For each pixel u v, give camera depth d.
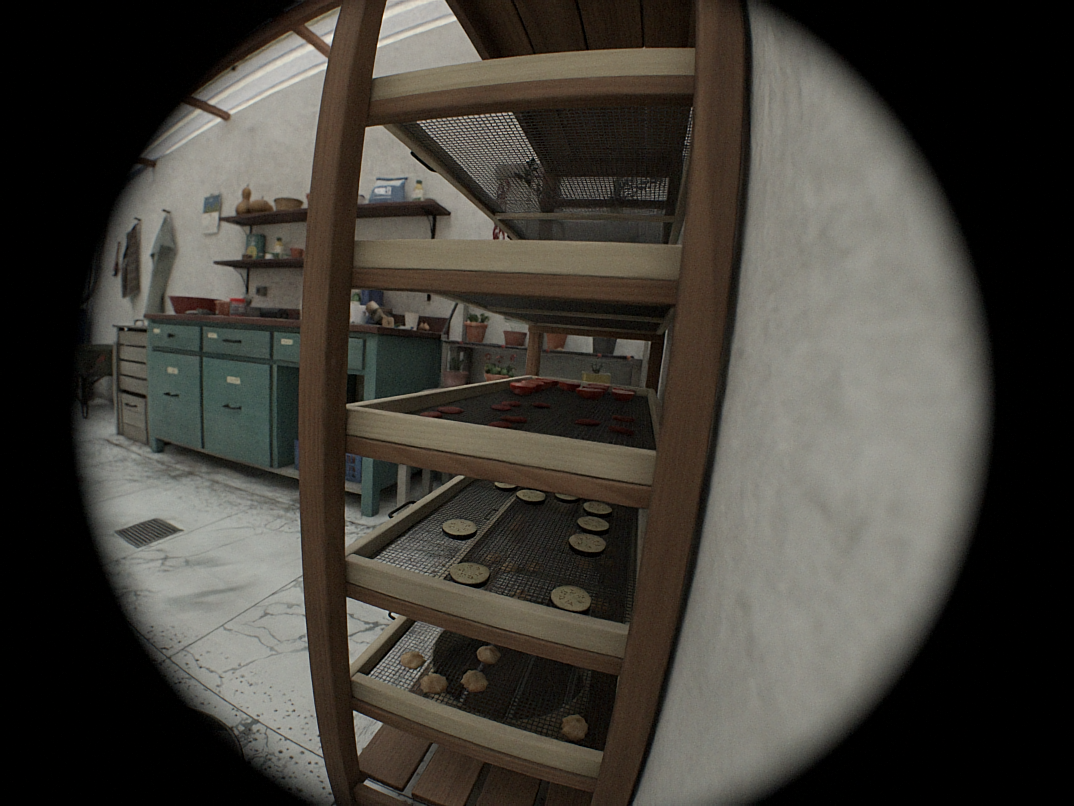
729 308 0.354
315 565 0.463
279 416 1.897
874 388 0.113
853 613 0.104
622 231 0.898
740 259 0.325
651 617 0.362
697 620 0.306
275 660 0.905
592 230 0.915
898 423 0.099
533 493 0.847
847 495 0.121
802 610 0.137
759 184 0.275
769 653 0.158
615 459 0.402
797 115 0.193
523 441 0.426
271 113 2.473
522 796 0.544
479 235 2.171
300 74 2.382
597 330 1.249
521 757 0.472
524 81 0.382
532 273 0.403
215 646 0.899
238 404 1.920
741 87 0.296
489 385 0.948
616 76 0.357
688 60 0.343
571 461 0.414
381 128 2.262
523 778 0.577
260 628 1.005
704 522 0.346
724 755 0.176
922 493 0.084
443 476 2.138
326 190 0.407
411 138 0.530
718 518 0.297
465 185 0.705
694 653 0.293
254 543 1.430
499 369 1.844
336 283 0.429
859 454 0.117
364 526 1.694
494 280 0.410
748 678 0.175
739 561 0.228
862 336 0.123
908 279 0.098
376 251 0.446
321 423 0.438
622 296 0.379
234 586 1.160
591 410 0.823
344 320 0.449
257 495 1.854
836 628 0.111
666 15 0.607
